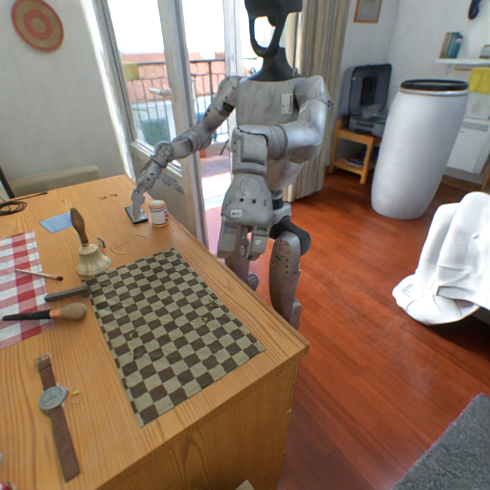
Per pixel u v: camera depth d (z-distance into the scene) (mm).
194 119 1263
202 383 484
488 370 1317
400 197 2326
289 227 951
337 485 986
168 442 420
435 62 2684
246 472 706
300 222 2451
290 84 723
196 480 563
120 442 415
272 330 572
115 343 554
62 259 781
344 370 1333
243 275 1196
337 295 1732
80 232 689
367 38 2861
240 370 503
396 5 2882
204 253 790
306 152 598
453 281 1349
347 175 3296
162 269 736
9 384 491
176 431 425
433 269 1511
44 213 1002
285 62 755
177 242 837
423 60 2881
